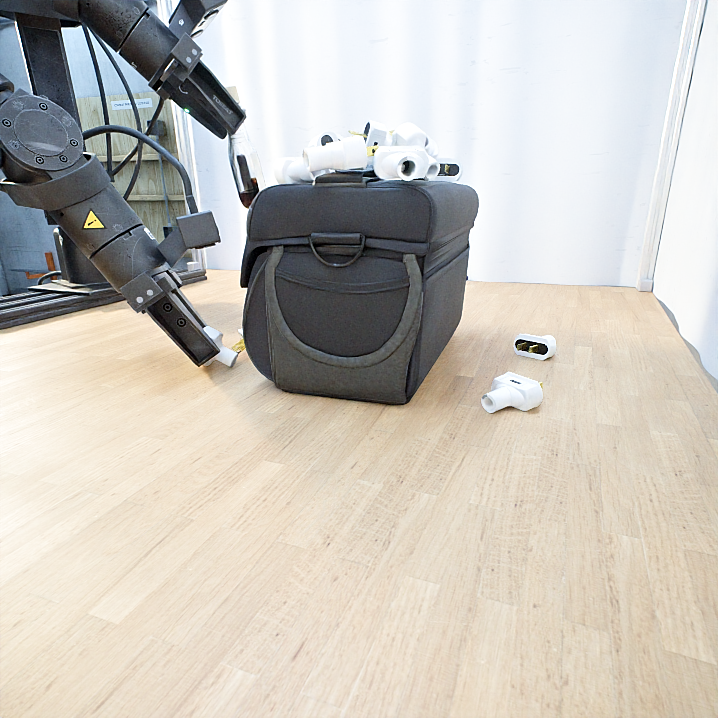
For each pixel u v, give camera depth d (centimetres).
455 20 83.8
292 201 37.6
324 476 31.1
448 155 90.4
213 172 108.9
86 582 23.3
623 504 28.0
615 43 76.8
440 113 89.1
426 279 37.4
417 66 87.8
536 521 26.6
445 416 39.0
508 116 84.9
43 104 41.8
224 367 51.0
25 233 492.5
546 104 82.8
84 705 17.8
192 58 52.4
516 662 18.9
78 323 69.5
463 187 48.8
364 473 31.4
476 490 29.4
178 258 47.6
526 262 91.0
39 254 494.3
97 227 43.9
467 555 24.3
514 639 19.8
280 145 101.2
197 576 23.4
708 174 57.6
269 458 33.4
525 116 84.3
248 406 41.6
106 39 54.3
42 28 73.4
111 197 44.7
